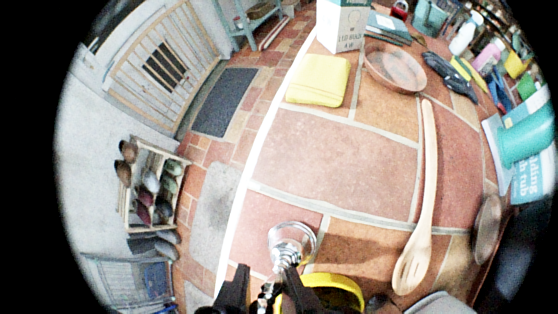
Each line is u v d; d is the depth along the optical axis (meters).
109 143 0.280
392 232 0.143
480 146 0.159
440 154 0.163
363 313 0.112
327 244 0.145
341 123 0.181
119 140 0.355
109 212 0.257
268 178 0.168
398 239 0.140
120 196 0.340
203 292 0.581
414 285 0.103
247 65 1.042
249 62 1.048
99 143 0.203
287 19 1.176
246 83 0.970
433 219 0.141
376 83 0.197
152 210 0.506
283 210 0.158
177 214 0.748
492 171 0.142
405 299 0.110
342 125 0.180
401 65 0.204
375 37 0.229
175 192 0.691
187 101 0.877
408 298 0.109
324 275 0.129
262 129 0.186
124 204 0.331
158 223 0.682
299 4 1.226
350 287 0.113
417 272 0.113
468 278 0.088
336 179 0.164
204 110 0.937
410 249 0.123
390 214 0.149
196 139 0.885
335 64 0.191
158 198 0.666
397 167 0.163
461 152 0.161
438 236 0.132
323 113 0.187
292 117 0.186
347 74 0.188
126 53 0.211
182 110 0.857
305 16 1.262
